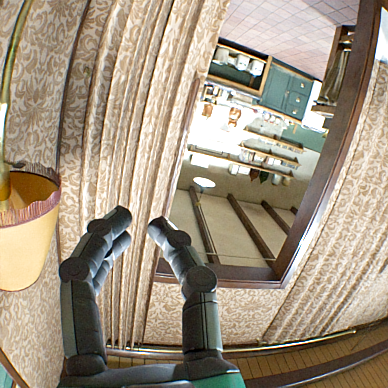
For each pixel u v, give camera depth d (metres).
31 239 0.330
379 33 0.911
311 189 1.369
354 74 1.066
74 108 0.846
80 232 0.980
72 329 0.083
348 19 1.327
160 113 0.815
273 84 3.344
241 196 4.732
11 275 0.327
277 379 1.452
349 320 1.962
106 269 0.142
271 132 4.281
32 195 0.472
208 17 0.752
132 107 0.880
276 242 3.444
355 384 1.505
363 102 1.067
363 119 1.116
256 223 3.915
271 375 1.485
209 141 4.146
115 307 1.249
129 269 1.127
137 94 0.778
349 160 1.207
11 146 0.524
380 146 1.167
